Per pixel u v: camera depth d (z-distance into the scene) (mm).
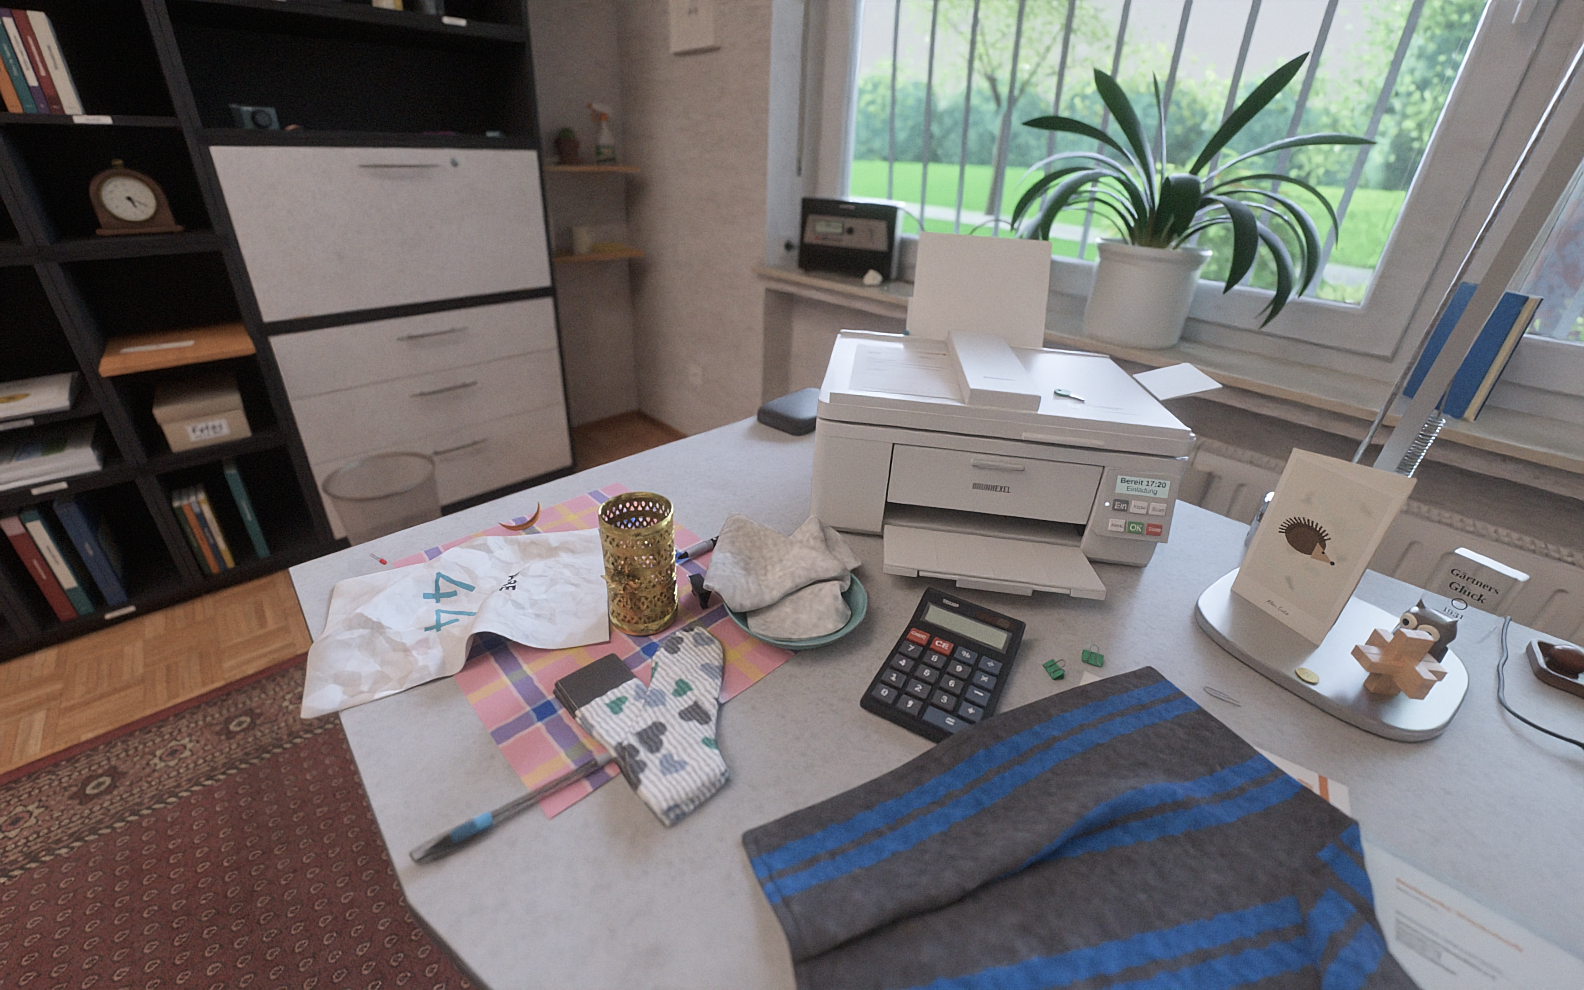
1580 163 426
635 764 442
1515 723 518
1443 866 401
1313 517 574
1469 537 1024
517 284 2047
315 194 1574
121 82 1482
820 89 2021
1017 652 587
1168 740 490
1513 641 619
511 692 517
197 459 1588
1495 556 1004
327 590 623
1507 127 999
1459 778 466
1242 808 436
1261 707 530
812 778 458
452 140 1756
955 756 466
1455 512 1130
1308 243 1093
